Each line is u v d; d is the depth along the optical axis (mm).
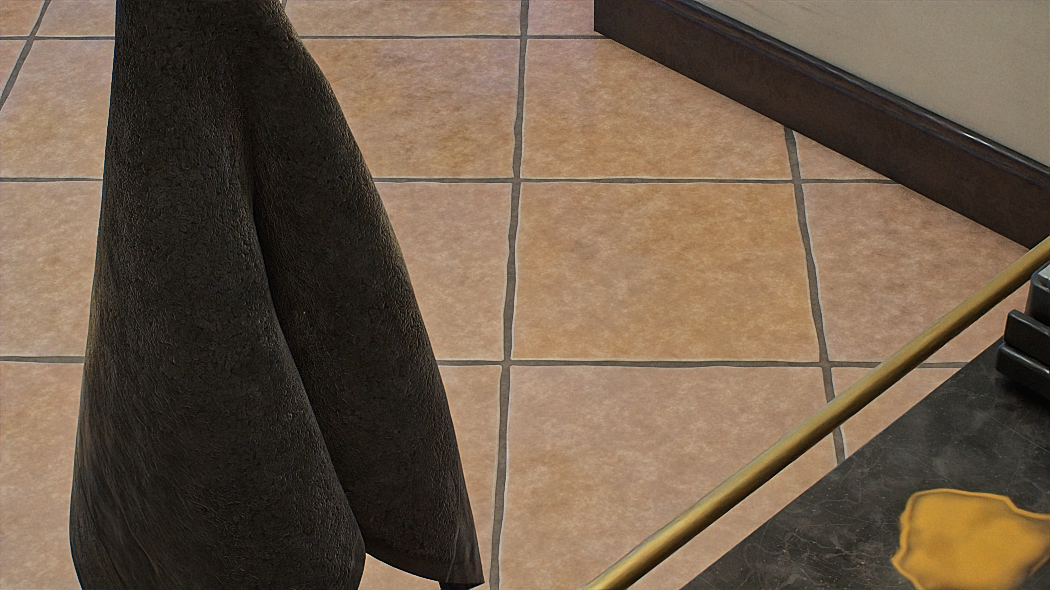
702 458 2424
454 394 2532
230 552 642
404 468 668
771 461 1107
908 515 1016
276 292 661
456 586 758
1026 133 2700
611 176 2939
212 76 592
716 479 2393
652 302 2684
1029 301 1075
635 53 3236
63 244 2819
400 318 649
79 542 729
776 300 2684
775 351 2593
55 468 2428
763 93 3048
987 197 2787
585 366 2574
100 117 3101
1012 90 2683
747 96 3081
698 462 2419
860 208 2861
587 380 2551
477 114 3088
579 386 2541
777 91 3022
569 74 3184
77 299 2711
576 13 3349
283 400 626
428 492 675
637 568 1043
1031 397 1092
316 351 653
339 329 642
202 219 596
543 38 3285
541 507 2358
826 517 1016
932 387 2528
